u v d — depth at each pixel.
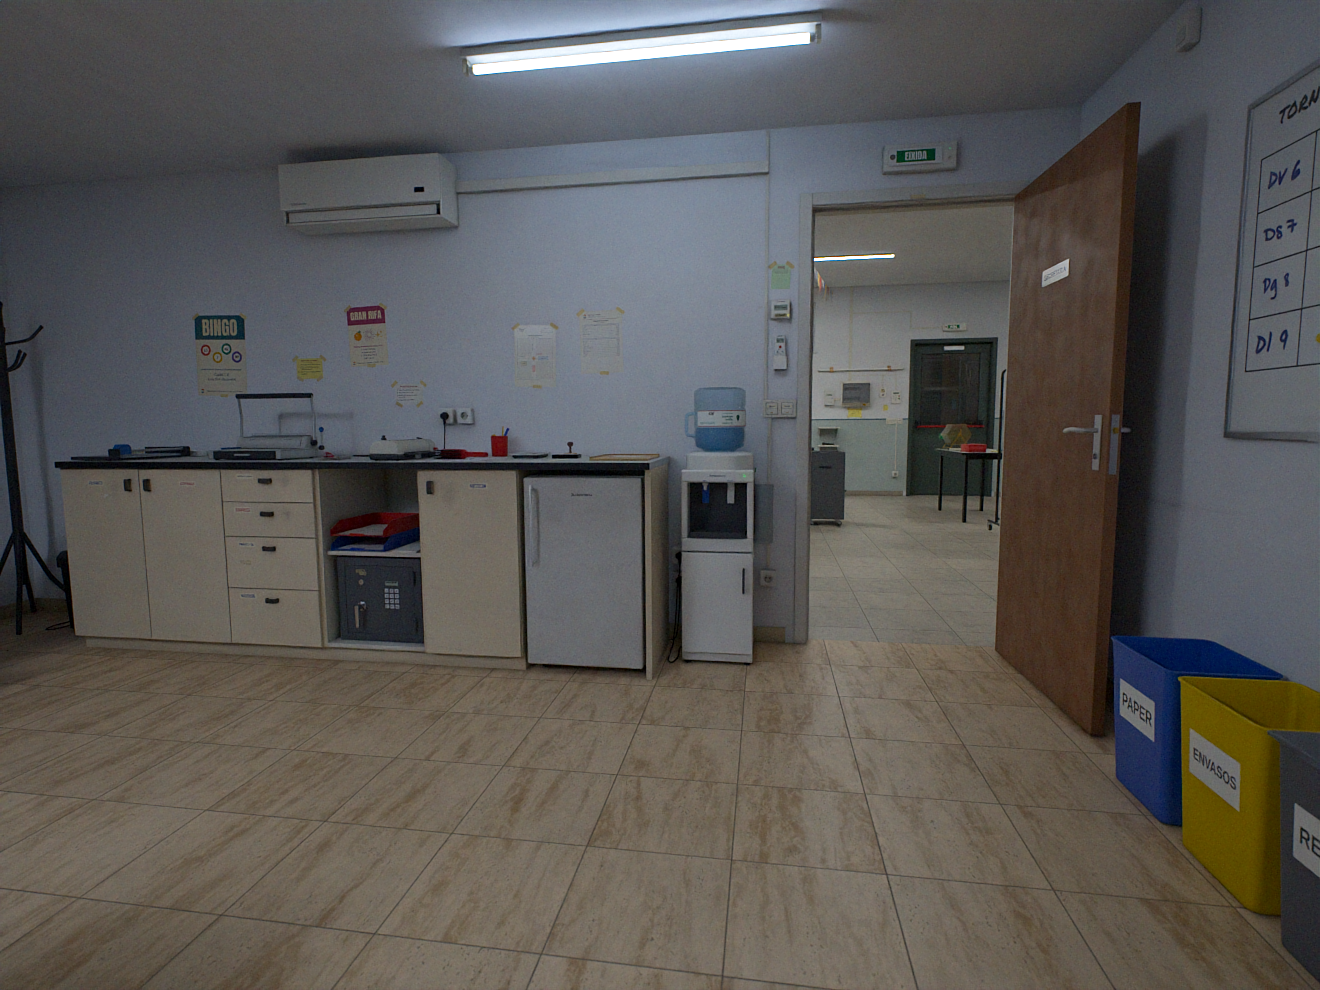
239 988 1.302
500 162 3.336
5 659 3.175
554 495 2.857
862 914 1.486
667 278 3.262
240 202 3.576
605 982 1.310
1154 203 2.358
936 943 1.402
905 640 3.360
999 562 3.130
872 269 8.827
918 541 6.173
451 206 3.316
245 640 3.147
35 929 1.459
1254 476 1.864
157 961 1.369
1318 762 1.259
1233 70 1.964
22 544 3.702
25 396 3.905
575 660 2.914
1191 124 2.156
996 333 9.638
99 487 3.193
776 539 3.299
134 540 3.191
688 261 3.238
